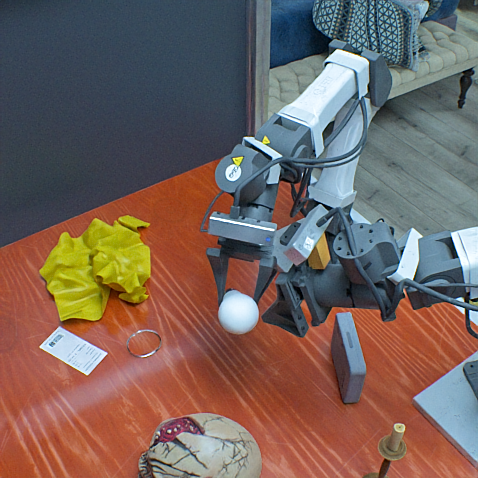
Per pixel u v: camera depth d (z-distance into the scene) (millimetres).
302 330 861
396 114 3248
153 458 851
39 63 1159
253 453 858
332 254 1250
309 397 1068
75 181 1370
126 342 1161
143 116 1375
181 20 1286
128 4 1194
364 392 1073
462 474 948
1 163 1235
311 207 1204
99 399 1068
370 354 1133
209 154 1556
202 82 1414
